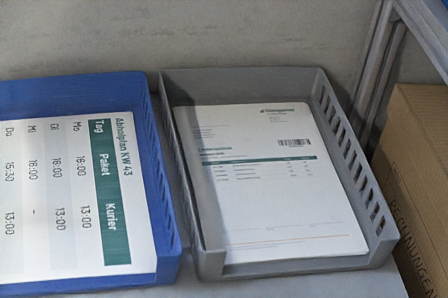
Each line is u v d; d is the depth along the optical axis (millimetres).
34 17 899
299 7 921
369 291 829
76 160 944
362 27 955
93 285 817
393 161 1003
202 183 914
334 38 971
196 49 974
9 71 973
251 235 864
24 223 879
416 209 946
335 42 978
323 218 883
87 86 980
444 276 883
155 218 887
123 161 943
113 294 825
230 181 917
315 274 843
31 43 936
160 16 920
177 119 988
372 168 1084
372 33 924
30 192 910
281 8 921
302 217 883
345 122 921
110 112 1004
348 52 995
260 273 829
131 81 981
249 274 828
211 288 830
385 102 1089
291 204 896
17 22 903
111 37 943
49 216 886
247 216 882
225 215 883
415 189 941
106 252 853
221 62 999
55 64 973
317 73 993
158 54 977
